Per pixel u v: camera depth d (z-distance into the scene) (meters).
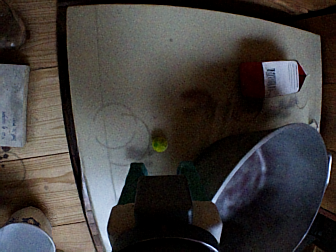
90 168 0.272
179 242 0.100
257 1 0.425
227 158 0.238
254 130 0.374
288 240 0.325
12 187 0.274
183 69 0.300
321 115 0.485
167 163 0.315
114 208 0.136
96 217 0.286
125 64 0.268
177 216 0.108
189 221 0.110
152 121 0.295
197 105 0.318
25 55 0.255
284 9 0.462
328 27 0.416
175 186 0.126
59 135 0.295
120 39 0.259
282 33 0.368
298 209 0.340
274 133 0.219
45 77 0.273
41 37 0.259
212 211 0.132
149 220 0.108
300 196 0.342
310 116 0.446
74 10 0.229
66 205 0.314
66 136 0.300
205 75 0.315
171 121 0.306
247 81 0.322
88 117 0.261
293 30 0.381
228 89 0.336
